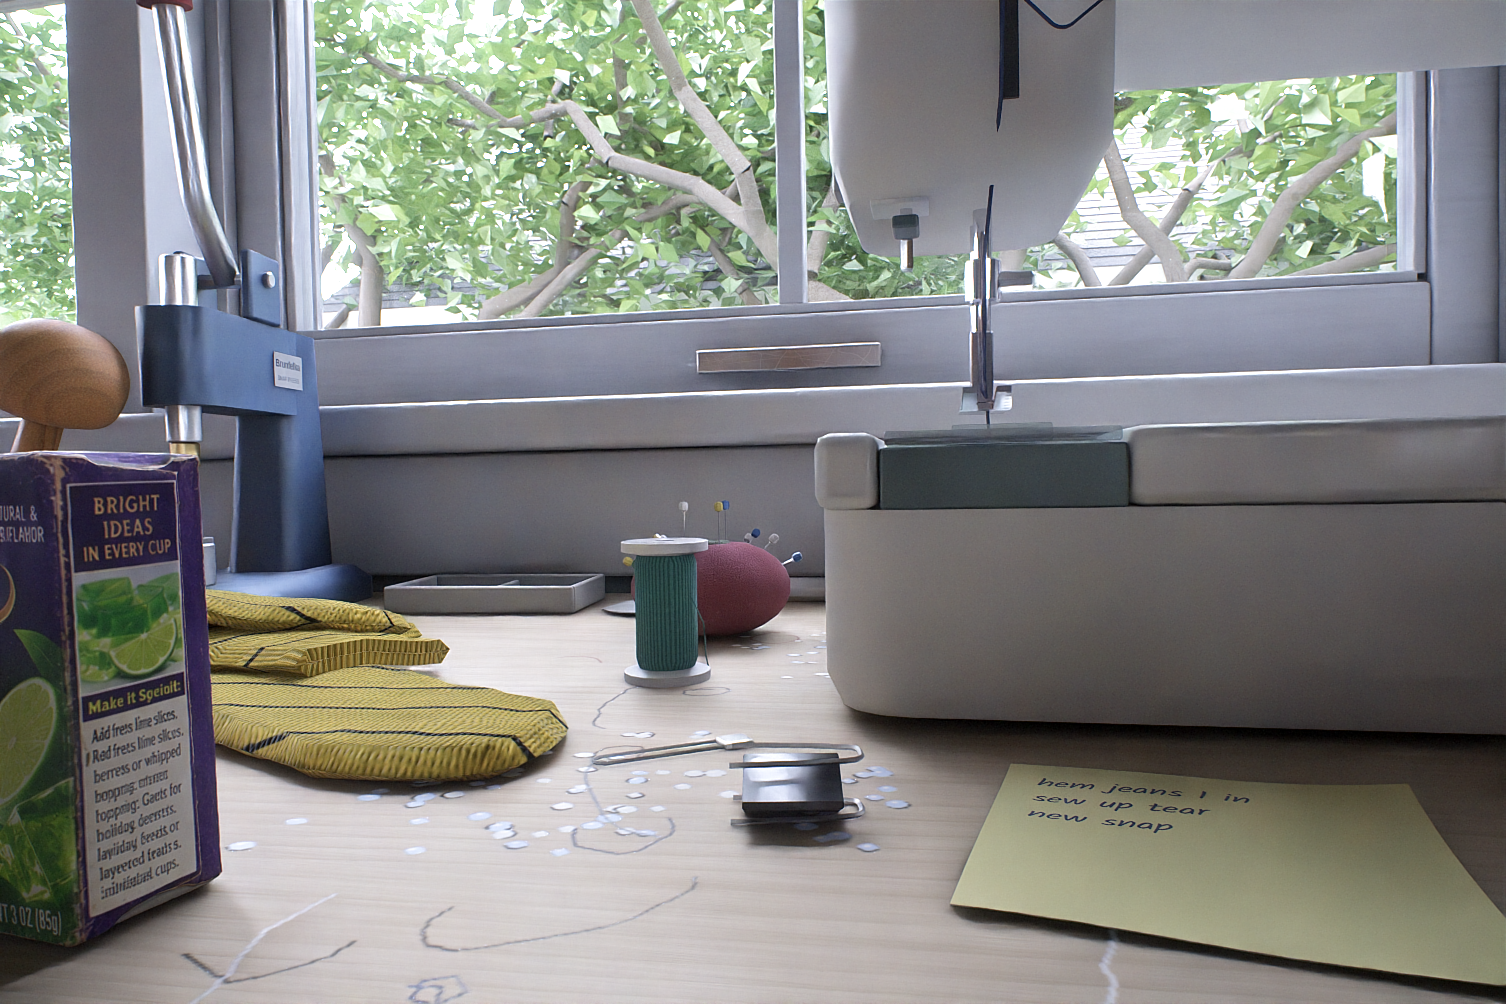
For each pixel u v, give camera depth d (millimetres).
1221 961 131
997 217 320
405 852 175
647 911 149
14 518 137
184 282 444
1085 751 229
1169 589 231
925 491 241
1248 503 229
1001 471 237
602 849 175
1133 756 224
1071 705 238
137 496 147
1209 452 228
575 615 470
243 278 475
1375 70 335
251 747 230
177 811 153
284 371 512
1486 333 553
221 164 697
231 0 706
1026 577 237
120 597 144
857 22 276
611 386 659
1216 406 478
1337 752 223
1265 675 227
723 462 548
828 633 264
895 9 271
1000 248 366
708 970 131
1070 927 141
